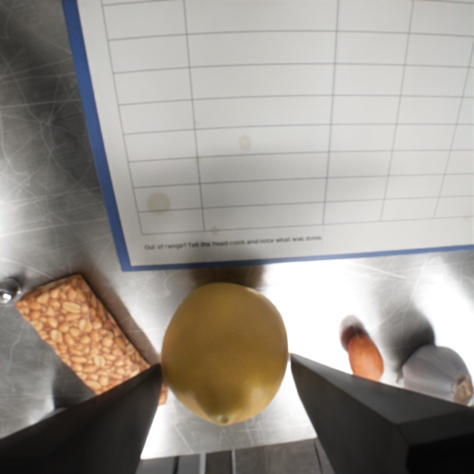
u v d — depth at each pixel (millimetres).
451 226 156
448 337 206
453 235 159
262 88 121
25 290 168
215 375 107
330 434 92
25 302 155
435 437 56
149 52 113
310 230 153
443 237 159
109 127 125
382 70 120
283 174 139
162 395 200
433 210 151
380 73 120
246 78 119
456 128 132
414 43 115
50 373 203
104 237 155
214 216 147
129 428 93
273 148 133
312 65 118
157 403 118
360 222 152
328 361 209
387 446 63
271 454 1341
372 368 182
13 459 55
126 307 177
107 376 184
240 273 169
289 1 107
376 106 126
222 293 136
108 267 163
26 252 156
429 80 122
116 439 84
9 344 188
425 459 56
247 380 108
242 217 148
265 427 246
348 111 127
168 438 248
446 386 173
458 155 138
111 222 147
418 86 123
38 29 110
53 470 57
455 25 112
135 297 174
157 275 167
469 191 147
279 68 118
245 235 152
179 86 119
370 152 136
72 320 161
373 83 122
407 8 109
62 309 157
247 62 116
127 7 105
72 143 132
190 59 115
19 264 160
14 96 121
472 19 111
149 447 254
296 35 113
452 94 125
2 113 124
